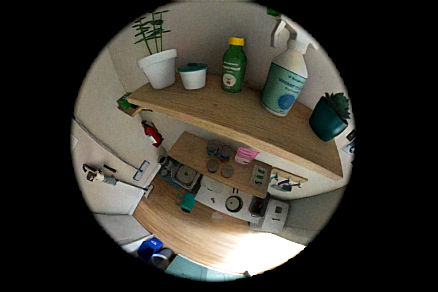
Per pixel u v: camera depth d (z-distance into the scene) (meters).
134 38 0.188
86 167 0.324
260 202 0.815
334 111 0.072
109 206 0.566
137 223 0.819
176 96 0.184
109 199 0.587
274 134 0.125
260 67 0.187
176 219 1.029
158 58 0.142
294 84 0.093
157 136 0.919
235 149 0.540
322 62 0.080
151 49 0.236
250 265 0.526
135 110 0.466
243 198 0.861
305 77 0.079
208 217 1.073
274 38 0.065
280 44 0.116
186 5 0.087
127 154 0.836
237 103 0.166
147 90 0.221
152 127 0.842
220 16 0.110
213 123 0.138
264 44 0.136
